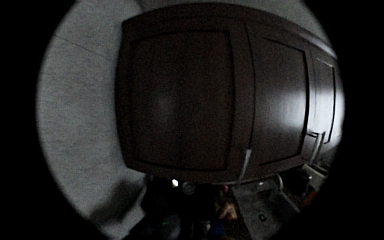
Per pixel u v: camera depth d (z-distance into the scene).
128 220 0.153
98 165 0.142
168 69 0.207
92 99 0.151
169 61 0.205
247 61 0.176
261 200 0.375
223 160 0.205
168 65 0.206
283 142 0.180
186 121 0.209
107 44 0.168
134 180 0.272
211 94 0.199
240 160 0.192
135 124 0.227
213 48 0.191
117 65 0.227
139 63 0.215
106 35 0.154
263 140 0.182
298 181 0.260
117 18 0.167
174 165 0.221
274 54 0.170
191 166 0.216
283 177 0.419
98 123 0.168
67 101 0.088
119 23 0.183
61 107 0.075
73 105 0.102
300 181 0.247
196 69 0.199
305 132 0.160
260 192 0.388
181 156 0.217
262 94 0.177
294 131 0.173
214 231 0.205
